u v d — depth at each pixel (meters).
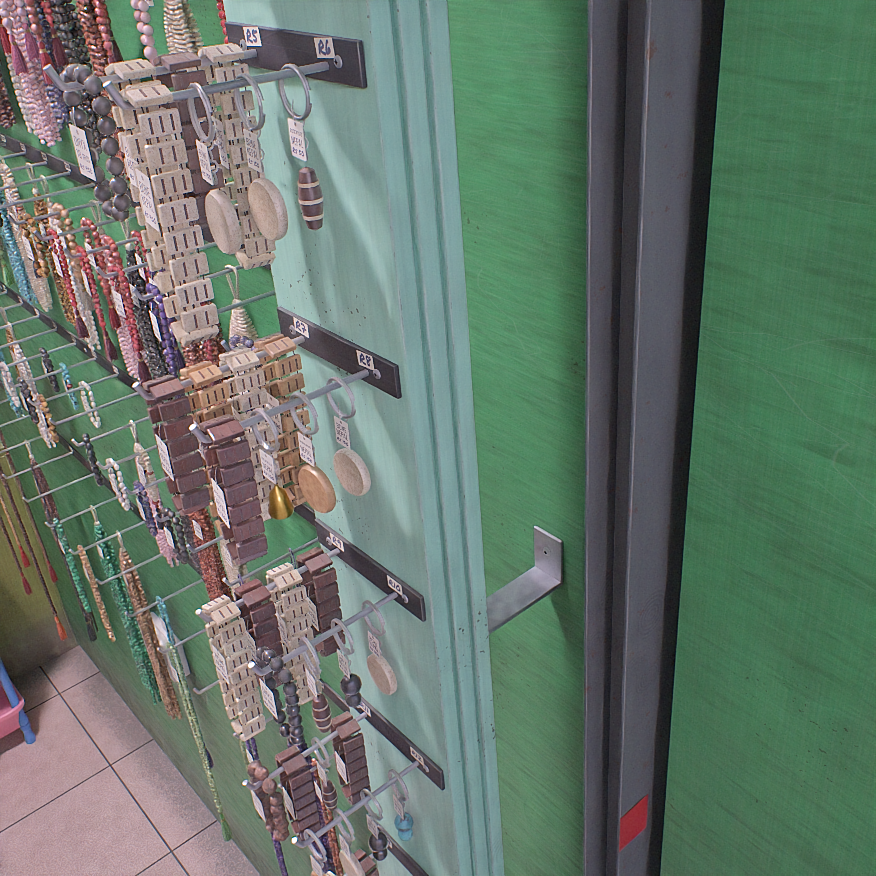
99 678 2.734
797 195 0.443
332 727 0.811
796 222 0.449
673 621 0.672
